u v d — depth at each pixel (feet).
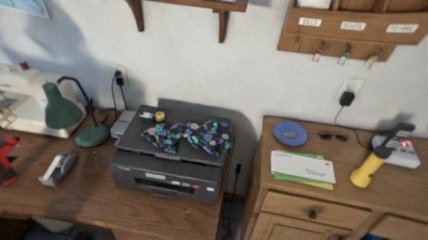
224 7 2.346
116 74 4.034
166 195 3.345
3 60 4.438
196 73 3.865
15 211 3.605
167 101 4.368
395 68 3.282
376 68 3.318
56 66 4.303
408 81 3.371
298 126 3.855
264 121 3.991
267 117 4.062
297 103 3.899
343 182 3.250
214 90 4.019
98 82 4.369
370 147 3.699
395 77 3.360
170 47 3.650
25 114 4.028
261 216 3.770
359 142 3.744
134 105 4.585
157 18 3.397
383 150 2.859
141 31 3.494
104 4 3.410
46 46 4.062
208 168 3.180
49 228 5.285
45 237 5.383
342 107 3.707
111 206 3.301
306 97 3.797
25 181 3.519
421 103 3.553
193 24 3.357
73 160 3.727
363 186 3.208
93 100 4.694
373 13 2.607
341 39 2.814
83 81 4.419
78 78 4.393
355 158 3.540
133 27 3.551
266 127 3.897
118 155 3.268
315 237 3.898
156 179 3.227
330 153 3.583
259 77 3.710
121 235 3.390
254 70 3.647
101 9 3.465
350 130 3.931
